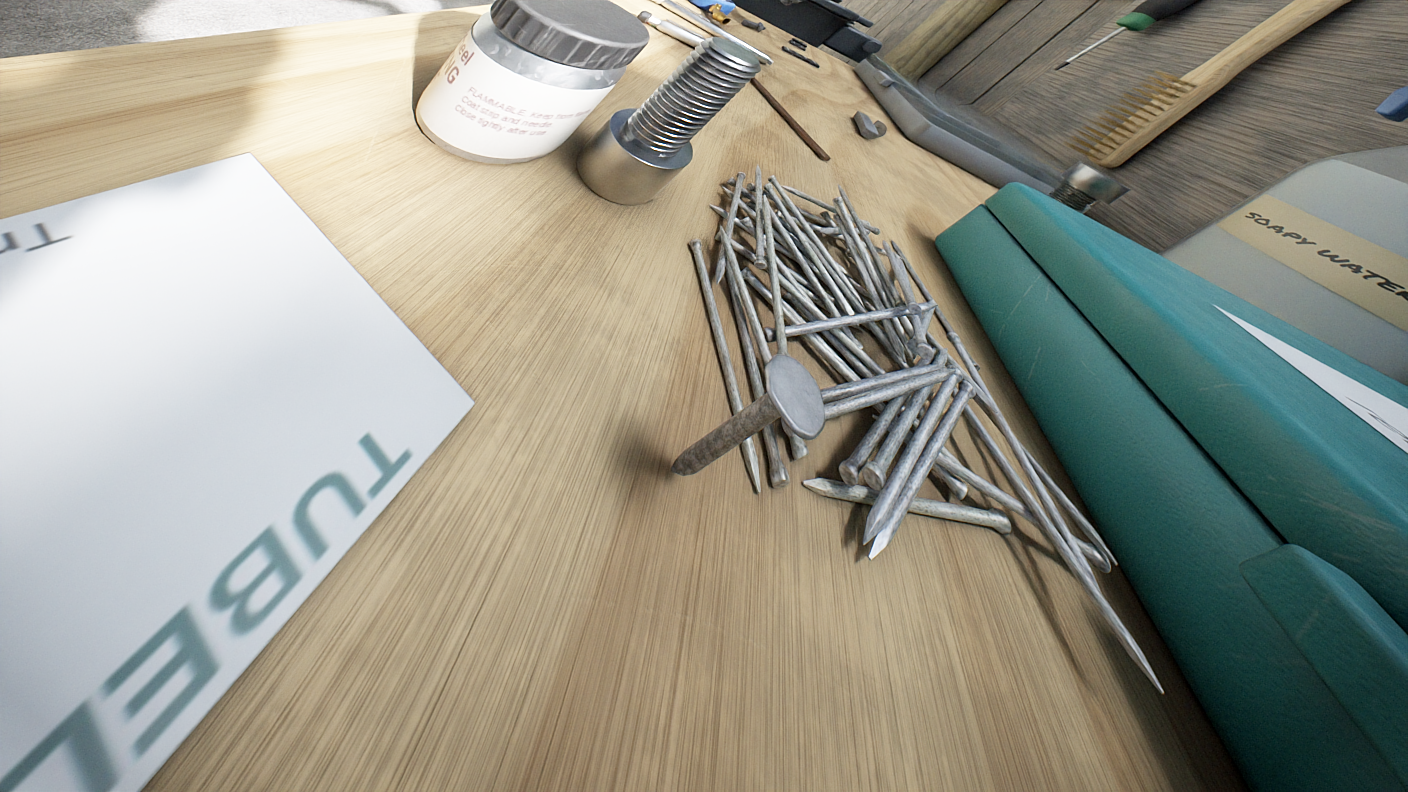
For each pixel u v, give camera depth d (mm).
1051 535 74
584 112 109
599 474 59
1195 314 112
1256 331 123
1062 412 104
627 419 67
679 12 371
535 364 68
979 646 61
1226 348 98
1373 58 301
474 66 95
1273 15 359
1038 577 74
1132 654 62
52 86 73
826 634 55
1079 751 56
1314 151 288
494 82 94
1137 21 466
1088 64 511
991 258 151
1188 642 70
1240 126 334
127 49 87
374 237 75
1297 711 60
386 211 80
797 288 110
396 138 98
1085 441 97
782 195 141
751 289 106
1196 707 66
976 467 88
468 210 89
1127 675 66
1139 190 358
